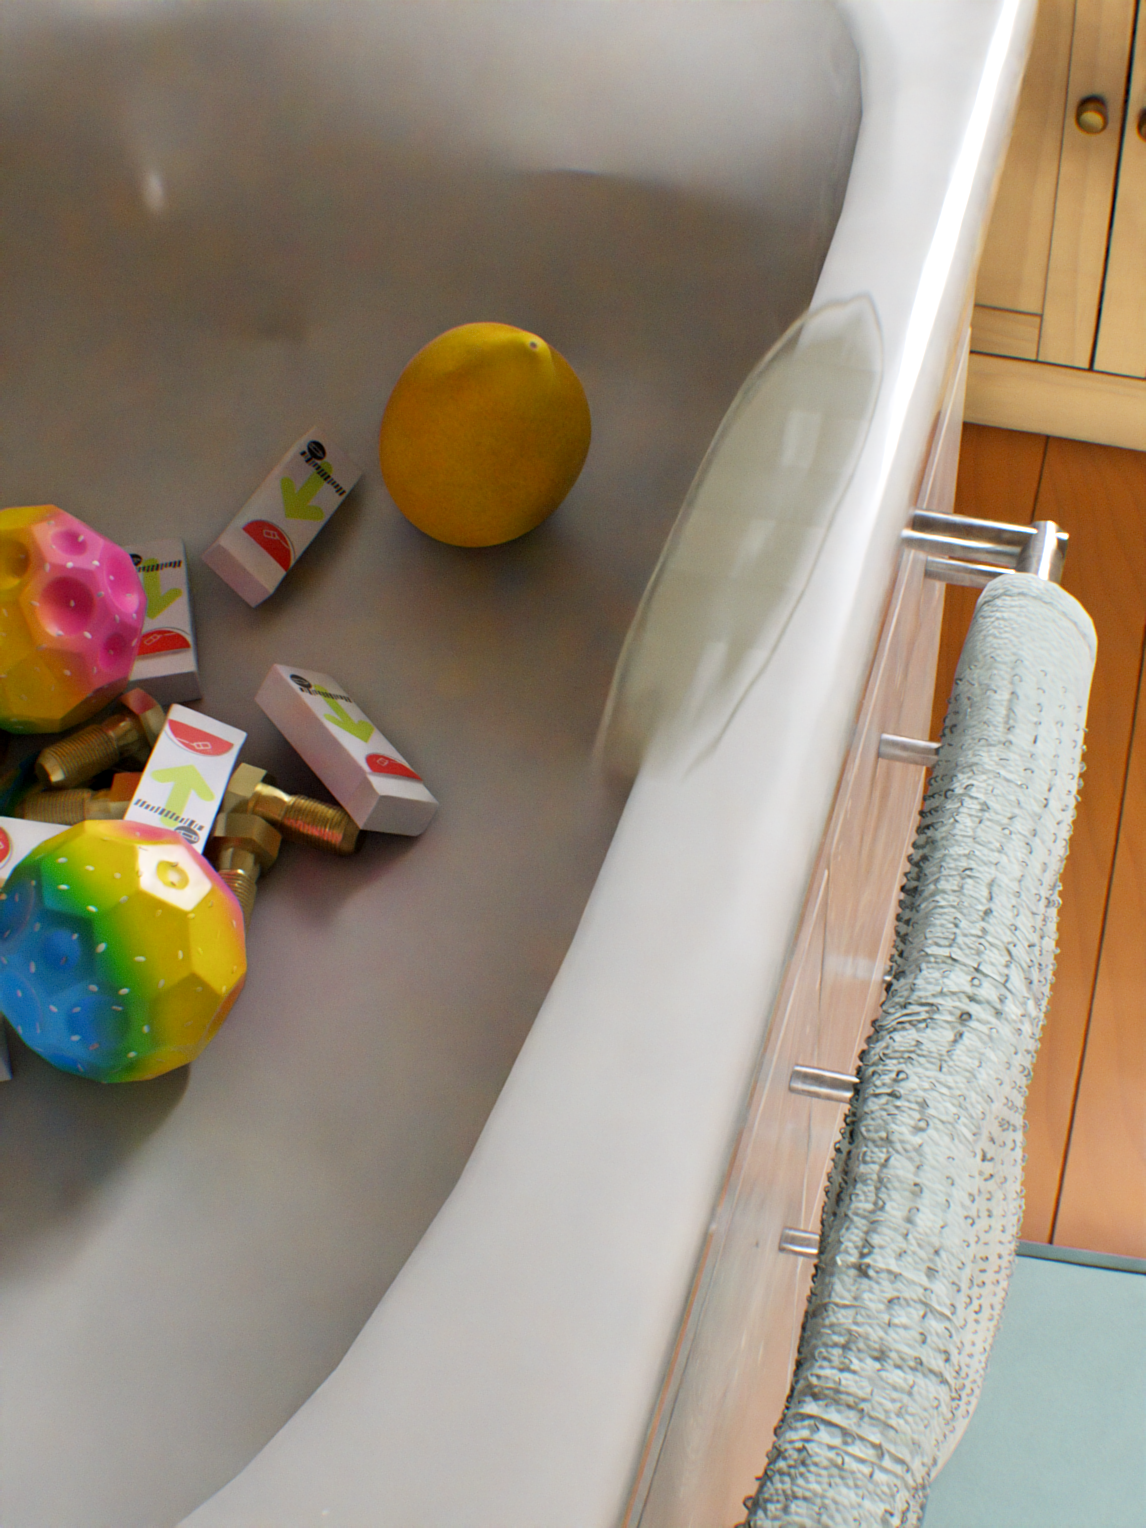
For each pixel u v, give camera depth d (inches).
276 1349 18.97
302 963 22.32
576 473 25.53
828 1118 32.56
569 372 25.21
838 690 16.25
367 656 25.60
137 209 30.04
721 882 14.80
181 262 30.26
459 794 23.89
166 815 22.16
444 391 24.49
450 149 28.84
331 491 26.95
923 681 35.60
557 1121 13.45
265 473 28.06
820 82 25.16
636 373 28.57
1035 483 67.21
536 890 22.66
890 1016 16.36
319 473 26.90
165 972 19.85
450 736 24.57
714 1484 26.01
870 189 21.22
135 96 29.24
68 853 20.14
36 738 24.82
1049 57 58.69
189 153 29.71
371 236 29.71
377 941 22.46
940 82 22.81
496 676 25.21
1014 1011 16.39
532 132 28.38
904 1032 16.07
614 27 27.08
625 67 27.37
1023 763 18.00
